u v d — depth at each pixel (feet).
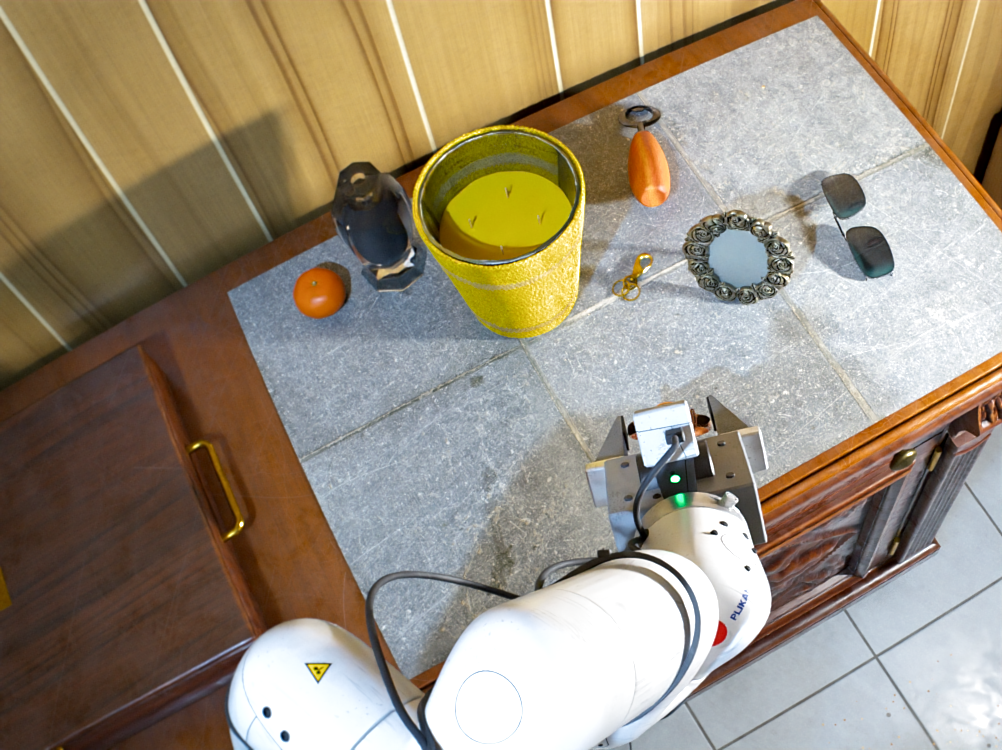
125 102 3.030
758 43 4.246
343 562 3.374
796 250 3.869
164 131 3.213
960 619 6.376
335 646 1.794
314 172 3.761
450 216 3.410
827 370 3.688
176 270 3.734
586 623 1.720
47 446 3.253
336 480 3.480
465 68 3.770
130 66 2.939
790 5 4.337
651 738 6.053
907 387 3.673
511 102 4.046
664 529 2.440
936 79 5.538
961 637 6.333
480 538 3.421
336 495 3.460
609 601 1.833
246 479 3.471
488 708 1.603
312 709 1.707
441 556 3.393
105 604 3.058
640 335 3.719
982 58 5.601
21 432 3.269
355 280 3.775
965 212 3.957
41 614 3.031
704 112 4.100
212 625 3.052
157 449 3.266
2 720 2.890
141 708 2.992
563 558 3.405
